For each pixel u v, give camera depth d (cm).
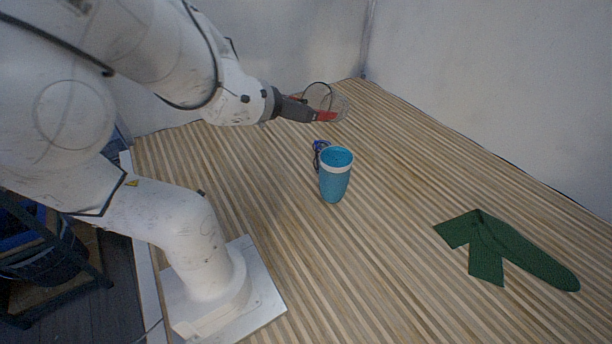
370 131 92.6
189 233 31.7
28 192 26.8
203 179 75.4
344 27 104.6
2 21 13.5
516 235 61.9
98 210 32.2
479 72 79.3
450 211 67.9
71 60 15.9
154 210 31.0
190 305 42.8
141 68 22.1
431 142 88.3
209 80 28.2
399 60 102.7
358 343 46.9
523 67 70.0
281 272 56.1
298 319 49.6
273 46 94.6
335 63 113.0
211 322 44.3
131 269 144.0
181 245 32.1
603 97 58.9
